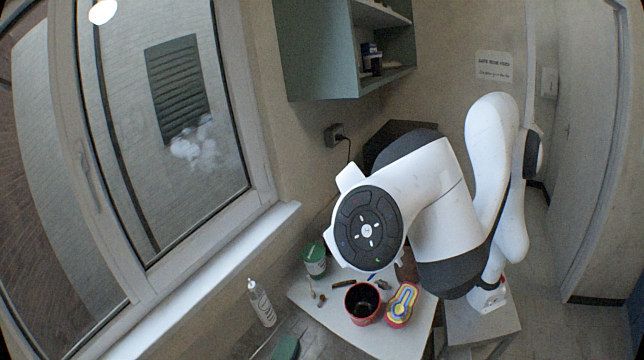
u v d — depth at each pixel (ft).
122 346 0.908
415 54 3.601
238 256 1.941
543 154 5.469
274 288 2.485
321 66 1.906
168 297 1.499
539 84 4.779
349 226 0.603
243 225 2.289
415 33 3.495
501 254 1.742
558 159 4.295
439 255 0.610
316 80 2.011
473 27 2.666
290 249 2.667
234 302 2.026
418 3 3.181
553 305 2.361
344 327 1.924
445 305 2.265
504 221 1.496
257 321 2.099
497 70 2.638
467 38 2.837
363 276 2.428
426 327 1.665
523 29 1.944
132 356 0.873
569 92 3.119
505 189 0.750
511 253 1.400
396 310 1.797
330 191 3.385
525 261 3.986
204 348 1.633
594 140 1.551
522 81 2.328
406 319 1.668
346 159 3.684
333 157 3.340
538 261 3.672
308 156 2.841
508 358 2.345
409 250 1.902
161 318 1.283
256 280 2.278
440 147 0.641
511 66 2.397
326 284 2.443
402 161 0.674
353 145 3.837
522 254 1.295
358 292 2.083
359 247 0.585
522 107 2.487
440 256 0.607
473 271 0.537
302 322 2.044
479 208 0.766
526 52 2.067
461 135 3.632
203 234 1.802
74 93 0.604
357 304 2.078
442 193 0.611
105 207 0.956
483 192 0.833
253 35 1.882
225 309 1.938
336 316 2.053
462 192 0.609
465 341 1.741
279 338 1.809
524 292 3.305
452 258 0.576
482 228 0.627
